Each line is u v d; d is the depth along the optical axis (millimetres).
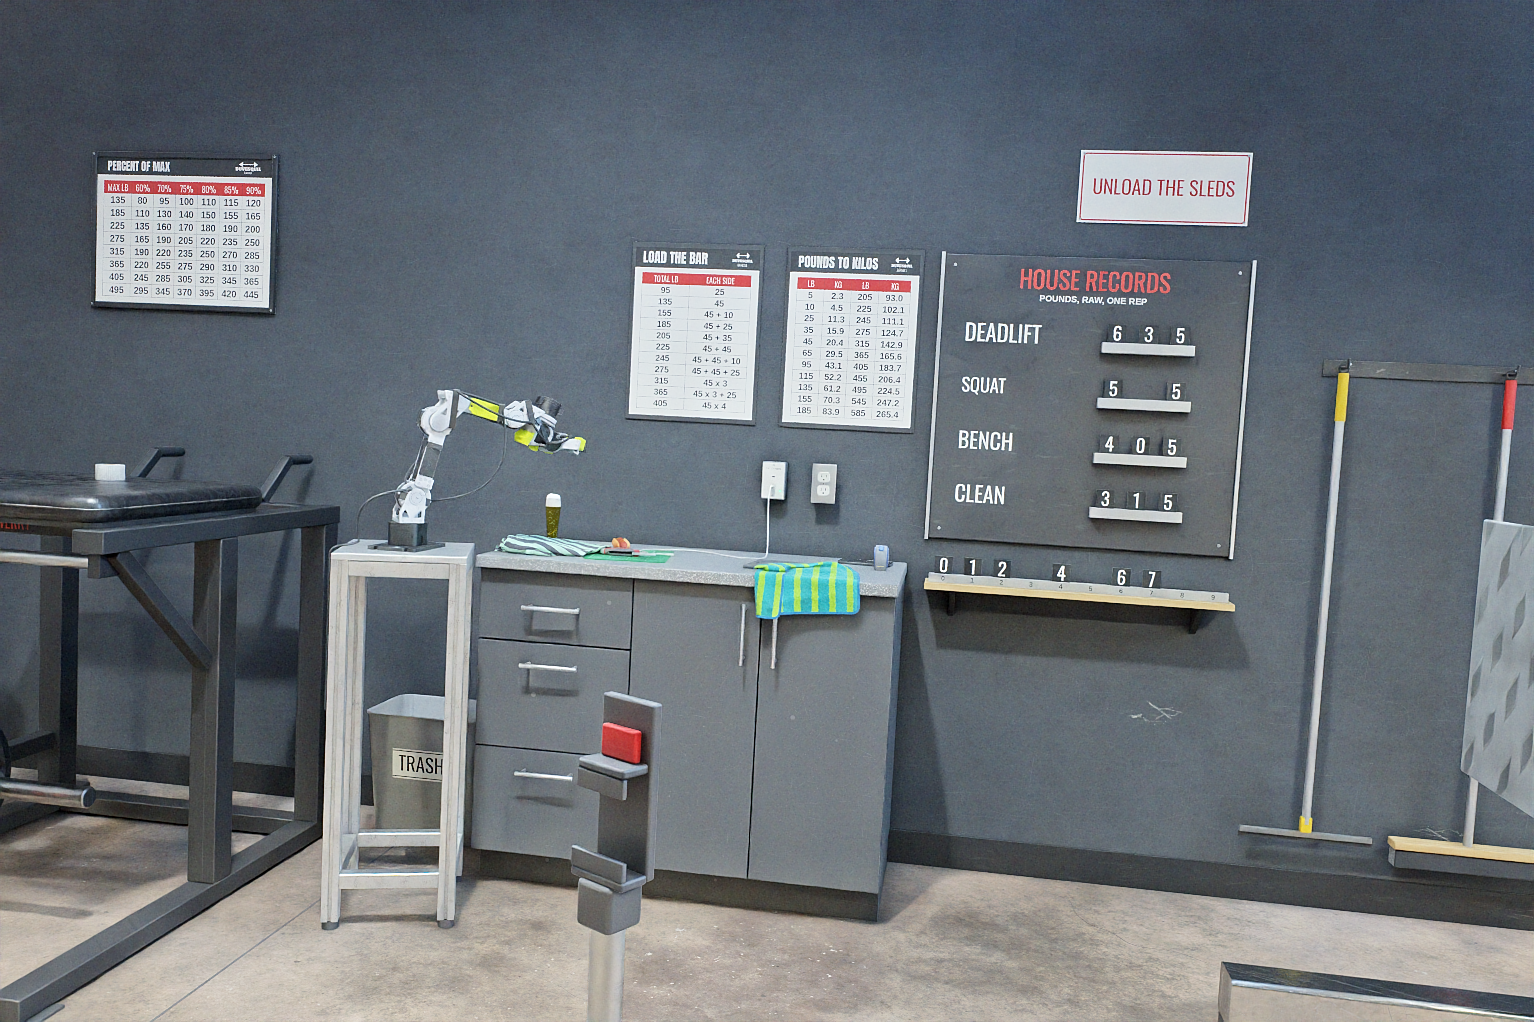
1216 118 3367
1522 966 3115
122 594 4000
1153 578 3387
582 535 3733
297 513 3331
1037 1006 2751
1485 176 3266
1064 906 3357
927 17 3477
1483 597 1599
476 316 3747
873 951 2998
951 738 3587
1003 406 3494
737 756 3144
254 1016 2521
